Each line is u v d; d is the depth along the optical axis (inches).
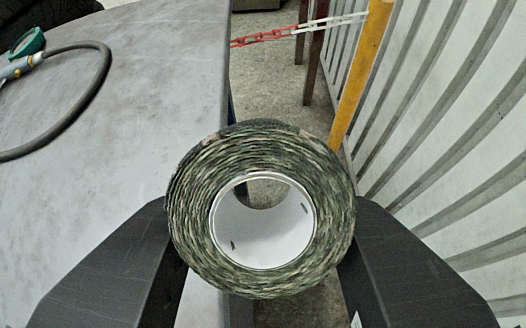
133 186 7.27
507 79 10.75
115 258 2.73
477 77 13.50
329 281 35.50
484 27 11.58
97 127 8.29
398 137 26.18
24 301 5.37
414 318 2.06
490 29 11.38
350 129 42.58
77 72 9.82
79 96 9.07
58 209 6.88
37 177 7.39
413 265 2.69
